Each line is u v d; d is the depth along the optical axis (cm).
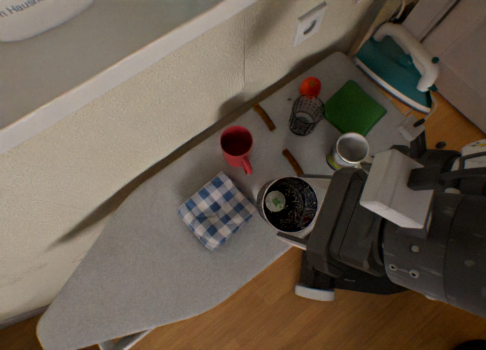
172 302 65.7
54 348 63.1
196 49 48.2
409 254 20.5
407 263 20.7
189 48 46.9
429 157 51.0
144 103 51.4
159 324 64.7
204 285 66.7
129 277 67.0
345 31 84.2
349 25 82.4
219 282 67.0
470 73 156.4
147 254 68.4
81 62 19.9
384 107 79.1
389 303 147.6
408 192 15.4
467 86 162.1
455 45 153.1
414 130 49.6
